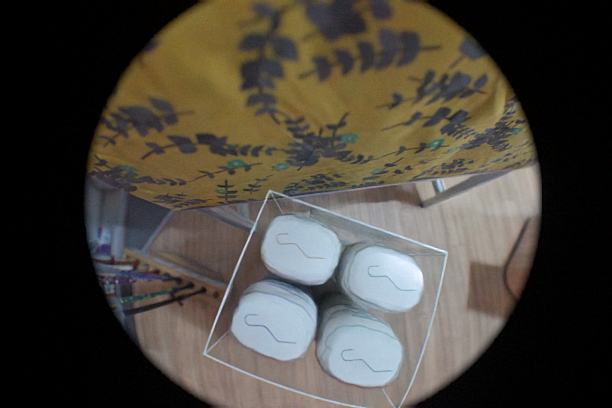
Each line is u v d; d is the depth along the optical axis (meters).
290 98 0.207
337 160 0.371
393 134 0.299
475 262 1.228
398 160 0.409
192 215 1.254
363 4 0.122
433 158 0.412
